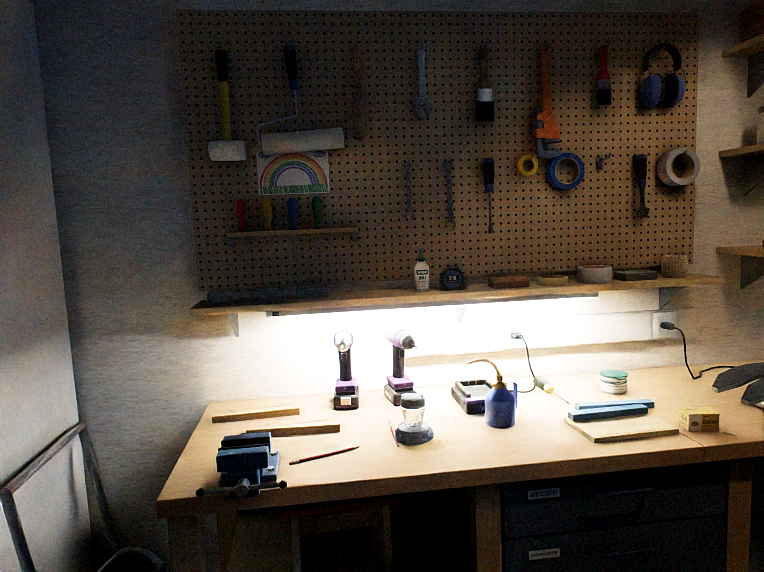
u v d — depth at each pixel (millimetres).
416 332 1773
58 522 1493
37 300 1446
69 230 1629
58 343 1551
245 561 1509
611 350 1895
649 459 1257
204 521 1780
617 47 1749
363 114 1635
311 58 1635
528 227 1778
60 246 1631
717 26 1814
